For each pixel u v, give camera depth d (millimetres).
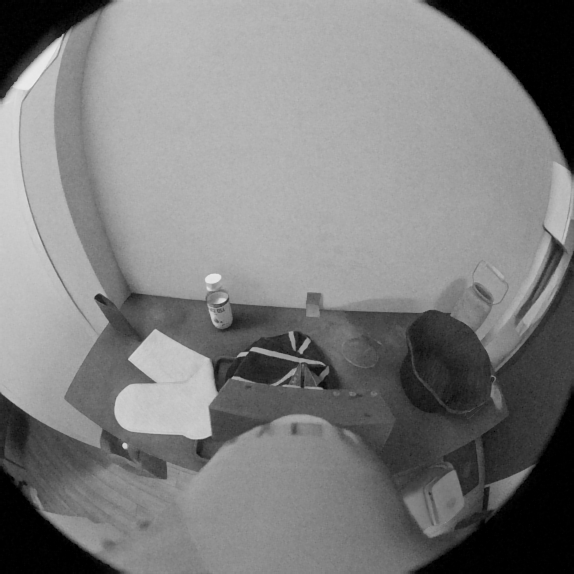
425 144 191
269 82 177
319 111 200
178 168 272
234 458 56
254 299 441
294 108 202
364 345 336
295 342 305
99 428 577
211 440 207
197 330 371
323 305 430
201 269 403
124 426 199
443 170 207
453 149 175
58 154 165
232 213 319
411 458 156
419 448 165
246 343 349
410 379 230
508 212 189
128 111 194
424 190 240
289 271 383
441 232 278
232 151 252
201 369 277
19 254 280
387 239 311
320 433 71
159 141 239
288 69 160
